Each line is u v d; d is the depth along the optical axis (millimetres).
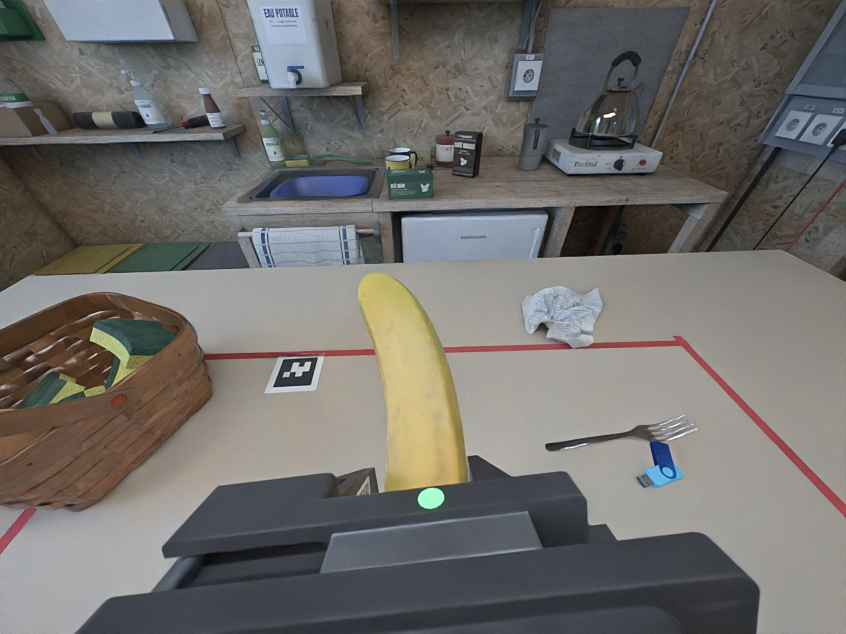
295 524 61
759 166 1394
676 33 1097
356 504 64
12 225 1315
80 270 1305
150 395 346
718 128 1310
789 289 636
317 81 916
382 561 54
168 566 300
